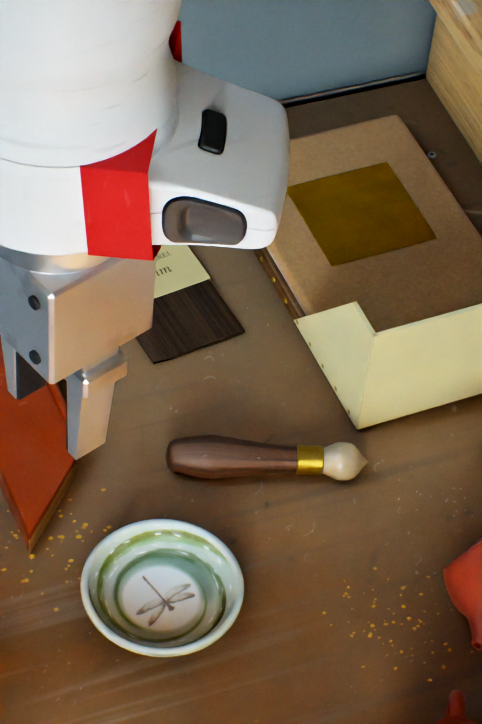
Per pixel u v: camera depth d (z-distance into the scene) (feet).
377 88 5.074
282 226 4.595
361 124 4.837
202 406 4.337
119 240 2.437
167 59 2.389
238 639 3.962
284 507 4.178
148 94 2.356
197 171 2.432
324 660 3.945
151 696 3.864
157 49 2.300
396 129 4.834
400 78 5.080
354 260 4.542
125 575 4.004
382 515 4.183
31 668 3.886
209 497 4.181
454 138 4.943
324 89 5.006
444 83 4.975
